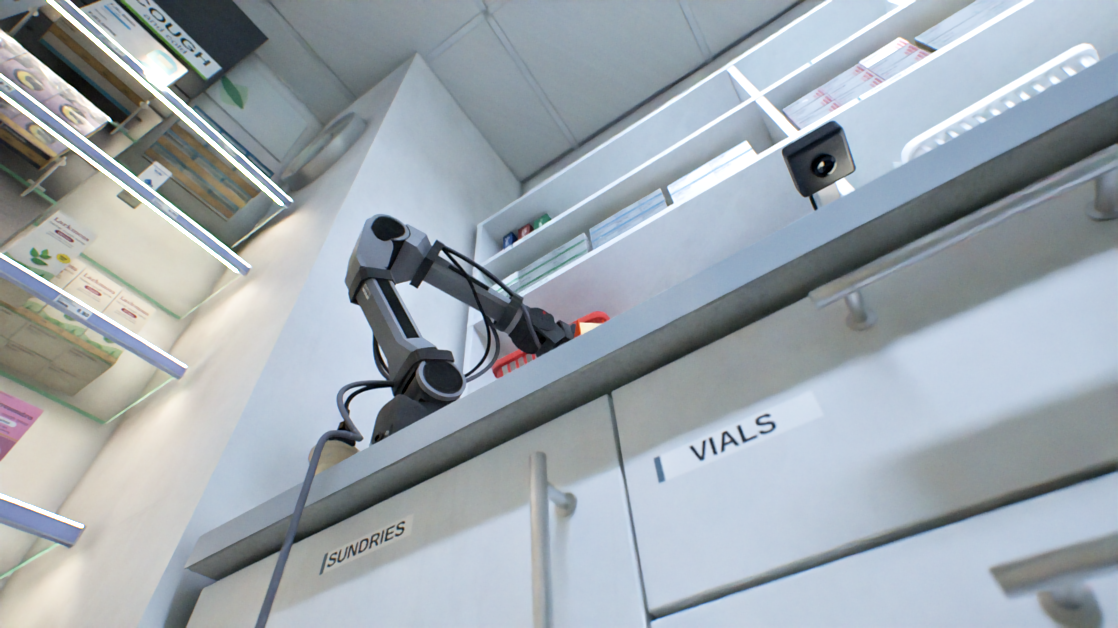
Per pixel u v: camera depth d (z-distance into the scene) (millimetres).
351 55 2125
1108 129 343
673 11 2103
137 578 626
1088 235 313
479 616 379
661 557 333
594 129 2376
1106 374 267
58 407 1032
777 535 304
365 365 1036
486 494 450
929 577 255
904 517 276
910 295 351
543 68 2203
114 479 896
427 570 434
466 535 434
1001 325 308
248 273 1312
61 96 1139
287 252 1224
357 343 1045
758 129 1364
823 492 305
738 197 1211
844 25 1449
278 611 505
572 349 464
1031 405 276
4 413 773
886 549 271
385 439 537
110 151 1279
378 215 846
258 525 569
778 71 1512
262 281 1184
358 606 451
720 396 383
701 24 2139
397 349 717
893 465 294
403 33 2089
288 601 506
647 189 1449
